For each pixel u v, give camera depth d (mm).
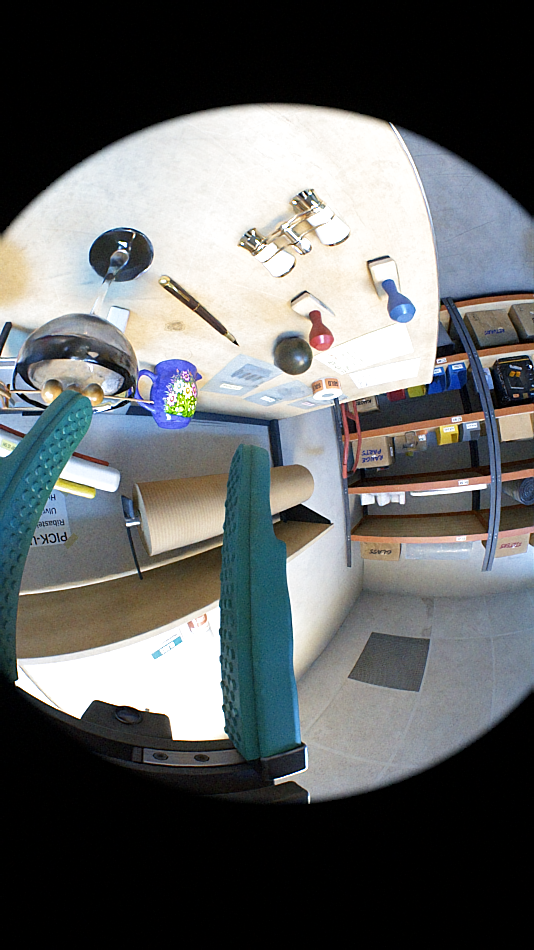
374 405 1464
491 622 648
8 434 139
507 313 621
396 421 1796
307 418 1307
